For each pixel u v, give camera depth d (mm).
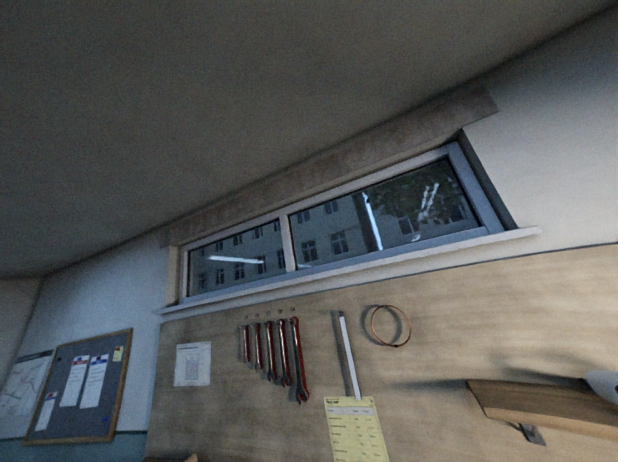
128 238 1812
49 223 1383
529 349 630
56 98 698
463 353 686
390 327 791
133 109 755
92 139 847
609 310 593
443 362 703
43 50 592
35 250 1729
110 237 1731
